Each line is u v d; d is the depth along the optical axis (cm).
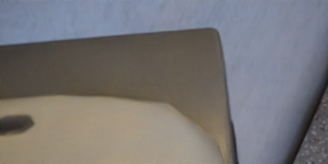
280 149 57.1
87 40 5.2
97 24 35.8
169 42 5.0
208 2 44.1
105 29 36.3
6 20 30.7
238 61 48.6
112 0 36.4
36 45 5.2
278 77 54.4
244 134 51.3
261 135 53.7
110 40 5.2
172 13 41.1
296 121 58.8
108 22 36.4
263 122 53.6
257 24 50.0
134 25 38.3
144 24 39.0
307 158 57.2
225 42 46.7
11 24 31.0
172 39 5.1
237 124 50.1
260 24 50.4
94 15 35.4
